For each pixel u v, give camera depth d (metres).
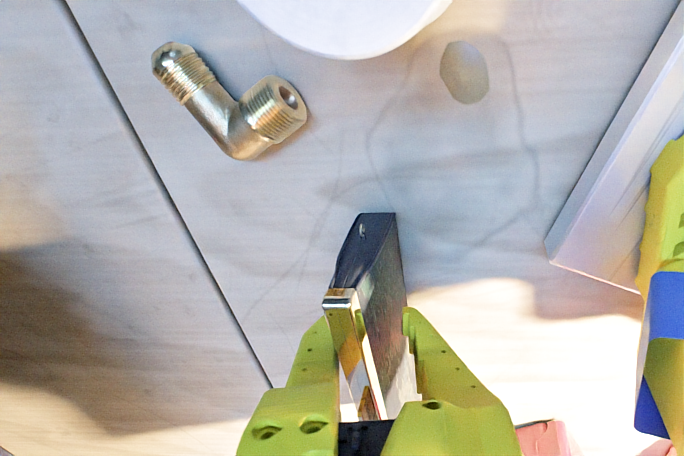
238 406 0.265
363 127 0.146
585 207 0.141
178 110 0.145
